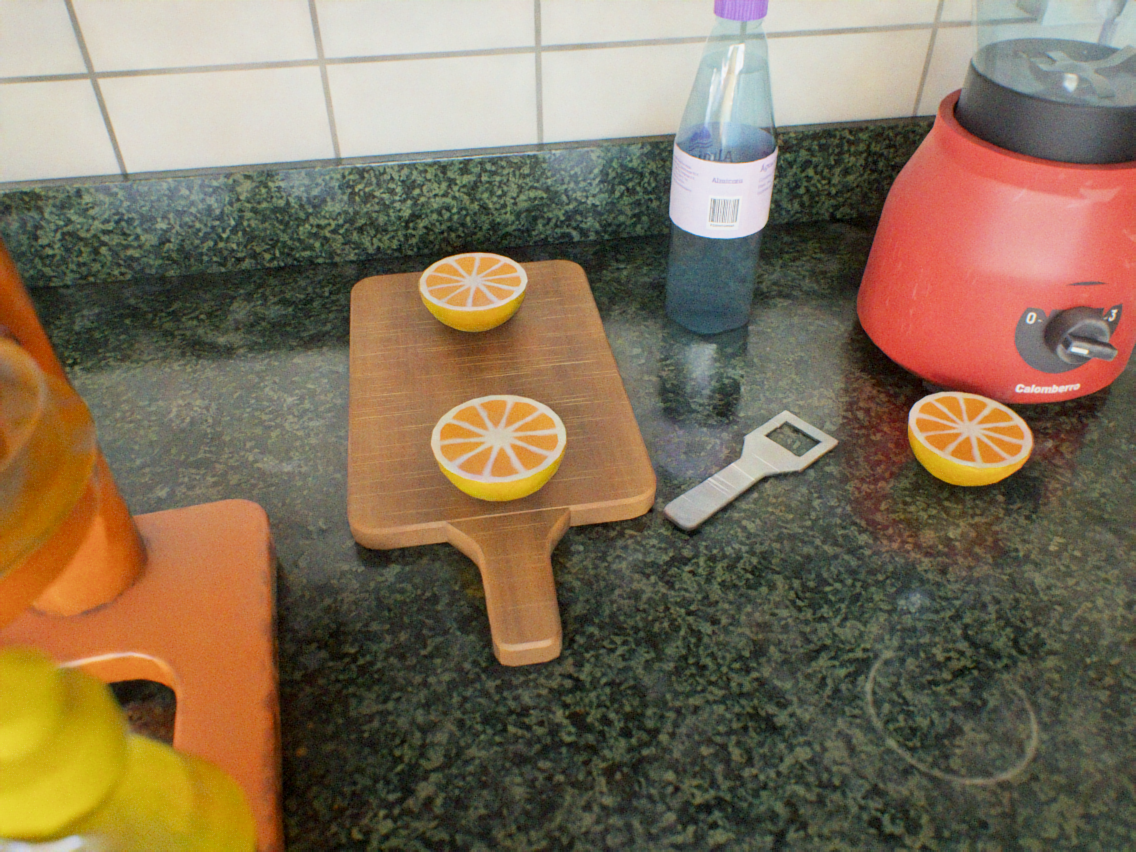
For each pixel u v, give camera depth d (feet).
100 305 2.253
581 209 2.421
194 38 2.044
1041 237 1.717
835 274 2.357
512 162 2.307
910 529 1.689
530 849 1.247
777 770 1.333
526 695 1.427
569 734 1.377
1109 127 1.635
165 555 1.513
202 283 2.329
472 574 1.610
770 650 1.489
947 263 1.815
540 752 1.355
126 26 2.007
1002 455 1.691
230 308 2.243
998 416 1.775
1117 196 1.687
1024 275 1.744
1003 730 1.380
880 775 1.327
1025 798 1.300
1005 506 1.733
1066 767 1.335
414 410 1.866
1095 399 1.973
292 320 2.203
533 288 2.211
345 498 1.751
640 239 2.493
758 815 1.282
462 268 2.089
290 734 1.377
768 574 1.609
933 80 2.399
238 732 1.270
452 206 2.355
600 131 2.336
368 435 1.808
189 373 2.047
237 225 2.291
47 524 0.856
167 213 2.243
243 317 2.213
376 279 2.242
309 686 1.440
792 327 2.178
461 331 2.076
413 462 1.749
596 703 1.416
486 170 2.309
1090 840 1.255
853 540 1.669
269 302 2.262
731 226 1.950
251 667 1.350
